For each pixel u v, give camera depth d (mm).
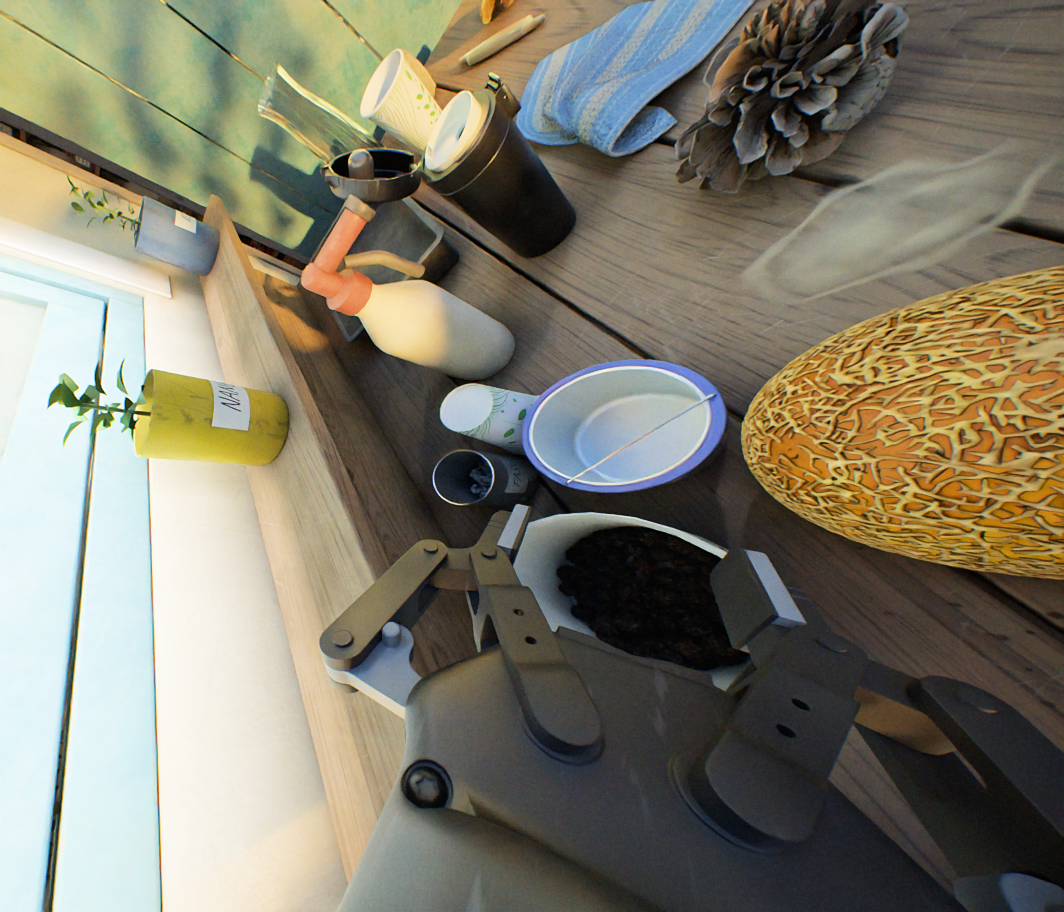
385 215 590
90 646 226
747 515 244
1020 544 115
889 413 126
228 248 513
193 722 218
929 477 120
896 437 125
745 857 54
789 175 253
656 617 264
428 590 127
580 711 67
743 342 255
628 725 71
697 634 239
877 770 197
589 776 64
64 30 554
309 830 211
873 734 82
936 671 187
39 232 493
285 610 278
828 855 54
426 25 616
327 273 269
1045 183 178
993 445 109
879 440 129
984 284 131
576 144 362
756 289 253
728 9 278
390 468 485
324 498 252
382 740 186
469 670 83
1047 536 109
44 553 255
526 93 399
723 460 256
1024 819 58
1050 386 103
